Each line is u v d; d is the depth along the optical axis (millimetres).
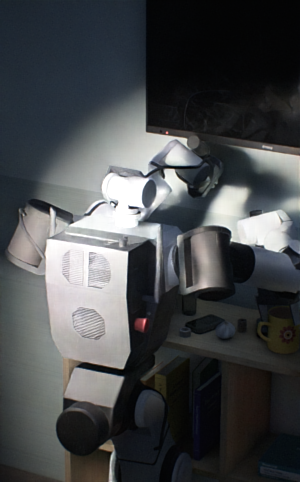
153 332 3215
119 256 3052
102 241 3112
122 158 4015
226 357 3671
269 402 3997
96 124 4022
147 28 3764
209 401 3870
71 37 3975
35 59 4055
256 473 3814
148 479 3553
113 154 4025
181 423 3988
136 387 3310
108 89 3968
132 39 3883
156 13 3736
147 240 3138
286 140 3666
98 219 3293
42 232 3293
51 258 3120
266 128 3683
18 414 4492
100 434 3153
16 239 3313
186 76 3750
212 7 3652
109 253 3060
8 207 4262
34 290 4310
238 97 3695
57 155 4119
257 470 3830
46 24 4002
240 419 3826
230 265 3143
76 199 4134
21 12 4030
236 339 3757
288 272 3255
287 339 3652
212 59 3698
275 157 3781
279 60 3607
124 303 3078
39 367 4392
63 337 3194
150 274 3161
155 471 3526
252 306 3956
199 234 3151
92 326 3147
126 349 3137
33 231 3291
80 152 4077
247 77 3665
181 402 3964
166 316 3265
